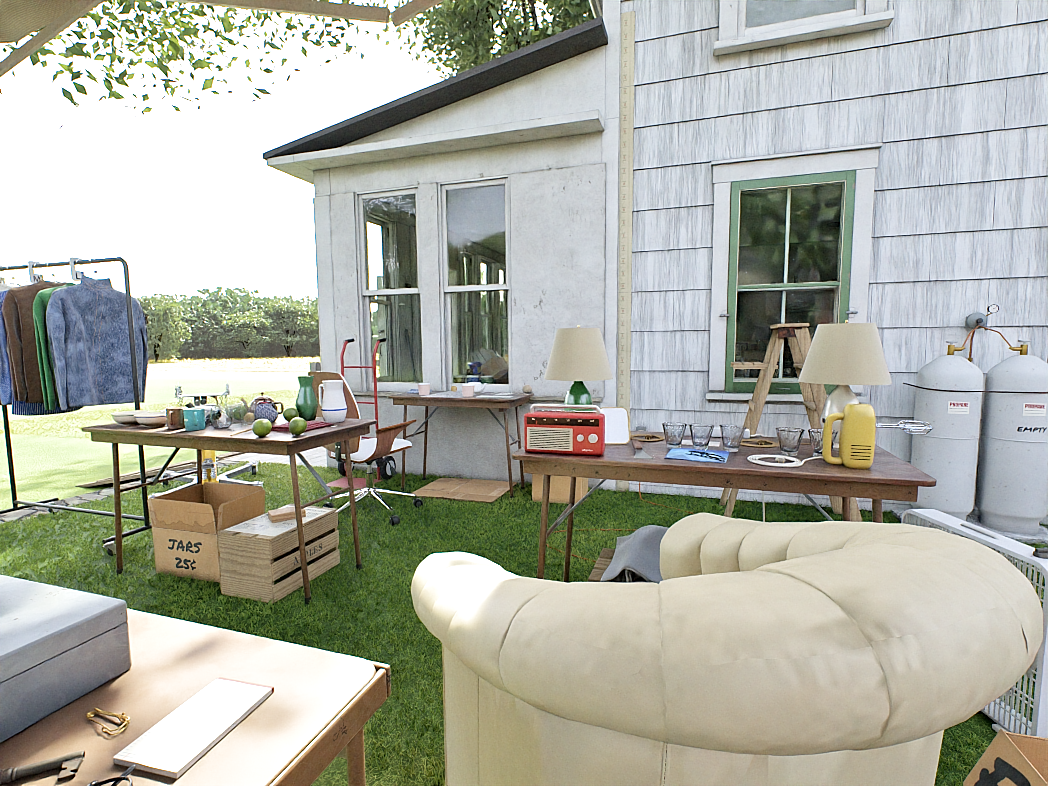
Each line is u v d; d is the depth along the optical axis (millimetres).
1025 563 1505
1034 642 608
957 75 3102
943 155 3163
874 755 671
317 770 540
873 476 1449
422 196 4213
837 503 3403
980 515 3285
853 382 1694
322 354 4688
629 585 667
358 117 4065
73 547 2928
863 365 1697
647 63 3630
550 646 612
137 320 3111
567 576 2302
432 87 3851
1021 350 2939
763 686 510
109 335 3000
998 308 3088
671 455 1728
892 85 3205
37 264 3033
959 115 3119
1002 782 1096
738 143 3501
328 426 2425
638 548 1851
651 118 3654
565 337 2027
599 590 665
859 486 1476
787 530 1129
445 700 1275
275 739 536
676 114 3602
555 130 3718
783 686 508
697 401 3743
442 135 3884
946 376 2954
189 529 2499
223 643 710
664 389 3810
